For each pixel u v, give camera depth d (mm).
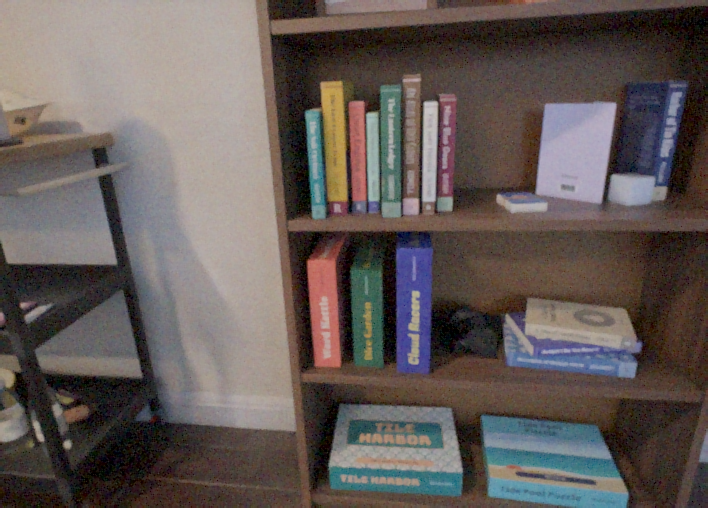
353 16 706
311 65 997
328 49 981
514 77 947
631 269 1046
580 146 857
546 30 854
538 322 941
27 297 1135
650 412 1018
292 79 868
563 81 937
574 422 1203
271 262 1198
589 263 1056
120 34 1056
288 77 839
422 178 862
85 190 1205
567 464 1039
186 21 1025
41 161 1195
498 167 1013
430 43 948
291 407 1336
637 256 1034
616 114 943
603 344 894
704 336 834
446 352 999
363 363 958
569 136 868
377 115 805
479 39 933
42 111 1082
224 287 1244
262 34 730
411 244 864
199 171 1141
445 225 797
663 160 833
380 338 932
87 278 1240
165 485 1190
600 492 971
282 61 799
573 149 868
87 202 1216
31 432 1198
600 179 844
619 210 803
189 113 1095
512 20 696
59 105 1136
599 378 888
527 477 1010
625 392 855
